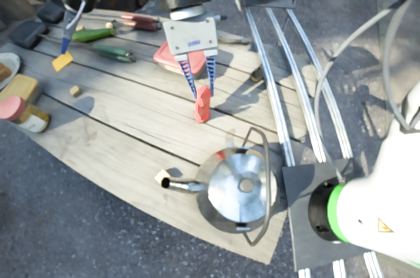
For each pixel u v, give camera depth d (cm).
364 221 21.4
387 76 15.4
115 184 42.5
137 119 48.6
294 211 37.2
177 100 50.3
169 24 30.6
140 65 55.3
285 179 39.7
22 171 118.0
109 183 42.6
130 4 154.0
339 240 30.7
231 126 47.3
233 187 28.3
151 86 52.8
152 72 54.1
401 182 18.3
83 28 63.0
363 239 22.1
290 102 49.6
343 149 43.6
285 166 42.8
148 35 60.4
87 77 54.6
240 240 37.8
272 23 59.7
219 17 30.9
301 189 38.8
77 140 46.8
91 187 114.4
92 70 55.6
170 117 48.5
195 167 43.8
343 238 27.7
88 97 51.7
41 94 53.3
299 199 38.0
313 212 35.0
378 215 19.1
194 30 31.4
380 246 19.6
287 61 53.9
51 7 66.1
